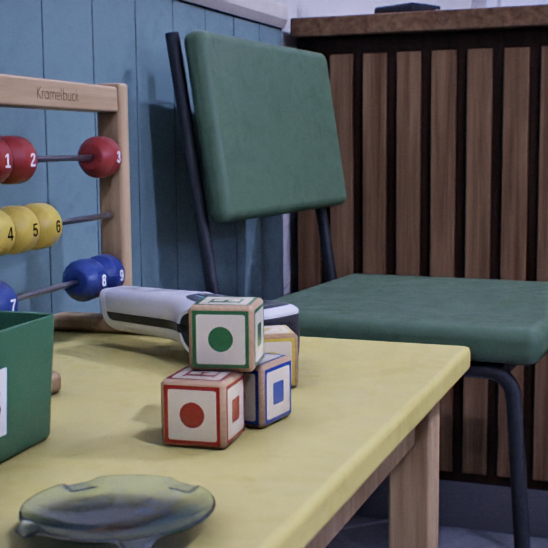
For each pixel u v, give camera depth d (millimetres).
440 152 1846
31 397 689
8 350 658
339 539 1885
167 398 692
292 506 581
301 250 1960
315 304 1408
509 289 1534
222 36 1400
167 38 1371
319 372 920
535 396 1835
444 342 1248
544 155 1783
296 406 801
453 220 1852
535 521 1883
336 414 777
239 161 1398
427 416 991
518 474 1234
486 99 1807
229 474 638
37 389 696
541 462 1844
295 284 2030
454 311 1339
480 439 1879
